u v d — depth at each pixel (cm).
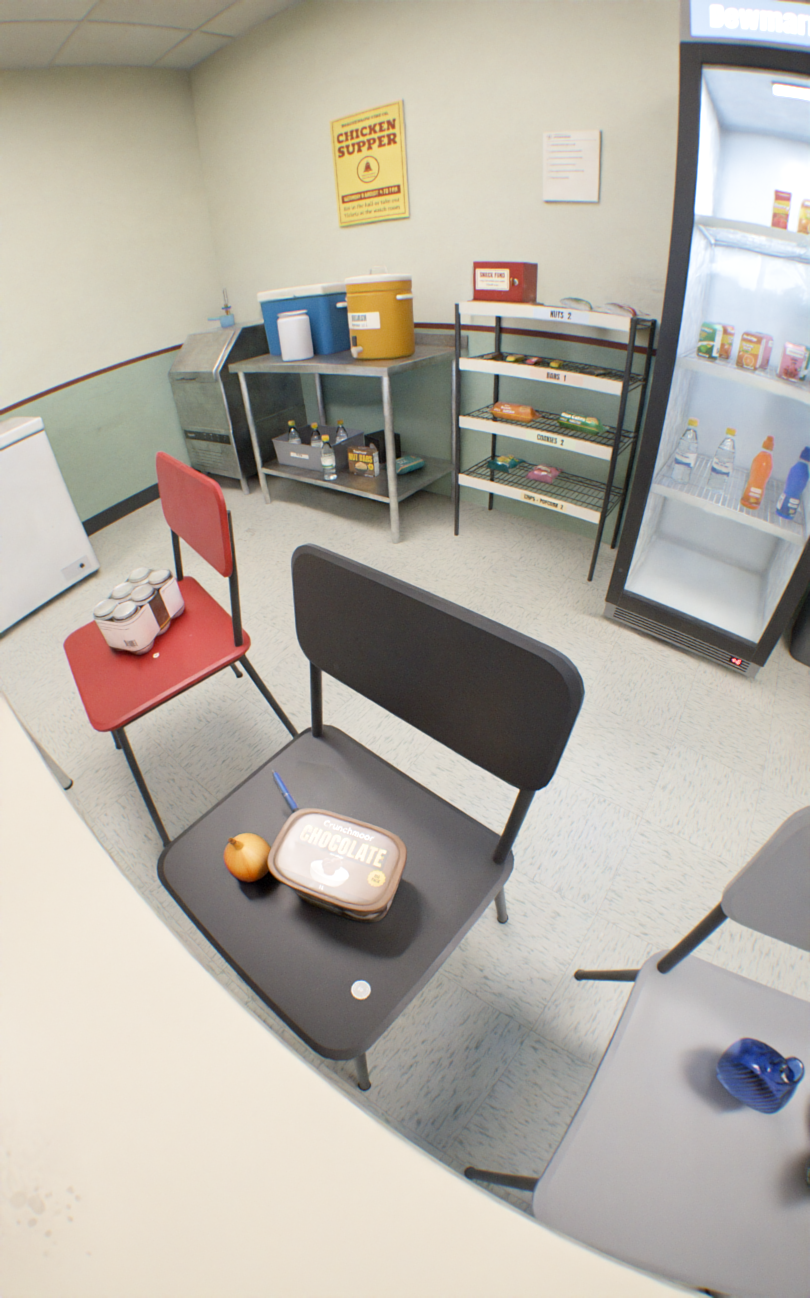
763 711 135.9
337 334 191.4
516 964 92.9
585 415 180.5
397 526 212.3
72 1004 29.1
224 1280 15.6
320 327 186.0
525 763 53.4
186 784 131.3
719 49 40.9
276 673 162.0
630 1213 31.1
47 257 160.9
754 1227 25.6
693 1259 25.0
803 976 78.3
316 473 231.1
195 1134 23.0
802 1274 18.8
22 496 172.3
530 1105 71.2
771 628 125.8
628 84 82.8
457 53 98.7
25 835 40.2
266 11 101.1
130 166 161.0
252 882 65.9
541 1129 67.4
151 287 213.4
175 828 121.1
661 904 98.2
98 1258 15.2
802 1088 36.4
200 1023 29.0
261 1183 20.9
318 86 130.3
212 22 101.7
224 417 236.4
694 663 153.7
